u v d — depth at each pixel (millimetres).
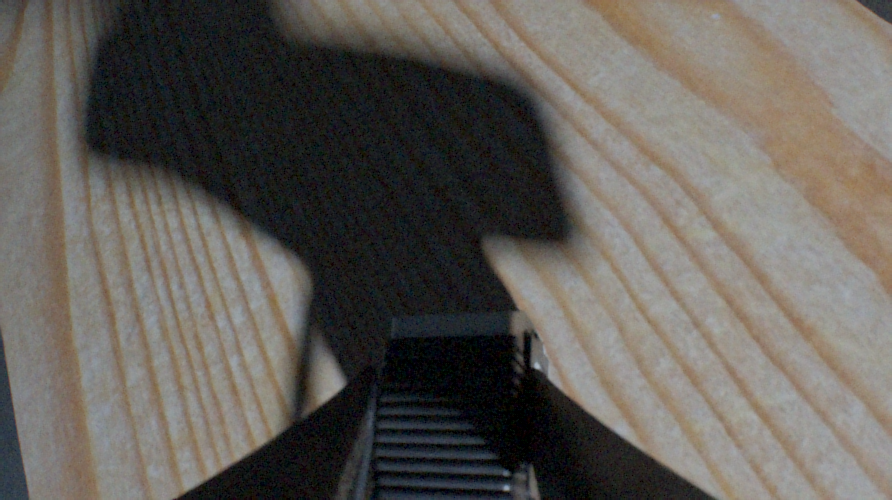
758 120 207
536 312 204
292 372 223
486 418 138
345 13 292
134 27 345
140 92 318
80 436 241
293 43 295
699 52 225
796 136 200
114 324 259
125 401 241
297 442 111
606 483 96
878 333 170
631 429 181
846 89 201
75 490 232
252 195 264
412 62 266
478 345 145
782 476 164
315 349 224
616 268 202
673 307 191
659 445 177
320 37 291
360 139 257
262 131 277
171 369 240
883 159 188
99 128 317
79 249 285
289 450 107
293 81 284
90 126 321
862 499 155
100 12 365
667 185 208
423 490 136
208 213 268
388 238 234
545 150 228
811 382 170
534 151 229
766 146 202
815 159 195
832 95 202
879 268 176
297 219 251
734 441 171
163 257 266
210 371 234
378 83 267
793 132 201
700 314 188
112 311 262
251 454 106
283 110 279
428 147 245
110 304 265
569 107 232
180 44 324
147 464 227
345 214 244
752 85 213
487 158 234
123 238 278
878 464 157
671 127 216
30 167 324
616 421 183
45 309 276
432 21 272
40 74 359
